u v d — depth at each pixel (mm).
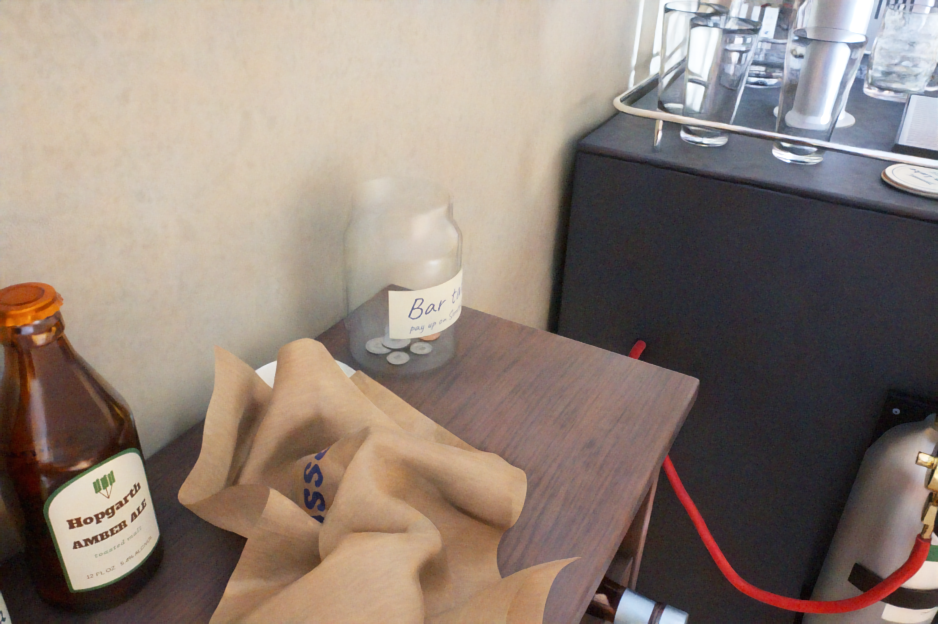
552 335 673
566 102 1018
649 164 991
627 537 697
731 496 1150
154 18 441
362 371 620
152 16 439
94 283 455
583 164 1037
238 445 493
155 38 445
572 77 1012
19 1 373
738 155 997
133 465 401
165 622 418
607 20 1067
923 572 889
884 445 897
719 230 983
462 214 845
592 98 1100
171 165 480
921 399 947
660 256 1039
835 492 1062
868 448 941
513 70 857
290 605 362
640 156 991
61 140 412
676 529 1229
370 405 502
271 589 425
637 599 644
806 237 933
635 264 1063
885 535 892
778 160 985
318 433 489
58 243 427
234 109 513
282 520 415
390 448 411
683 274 1034
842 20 1049
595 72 1081
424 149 738
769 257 966
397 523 393
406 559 365
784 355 1012
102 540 397
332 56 584
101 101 426
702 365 1079
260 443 478
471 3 739
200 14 468
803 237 935
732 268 996
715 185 961
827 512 1081
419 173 742
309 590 361
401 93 678
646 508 672
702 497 1177
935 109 1130
